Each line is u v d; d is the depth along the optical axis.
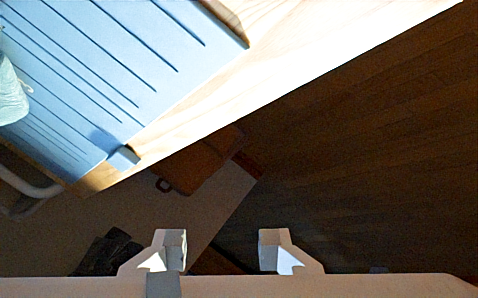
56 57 0.420
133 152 0.529
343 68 1.475
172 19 0.288
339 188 2.081
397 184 1.829
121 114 0.448
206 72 0.317
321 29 0.241
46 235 1.773
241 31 0.273
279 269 0.225
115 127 0.483
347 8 0.222
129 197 1.962
